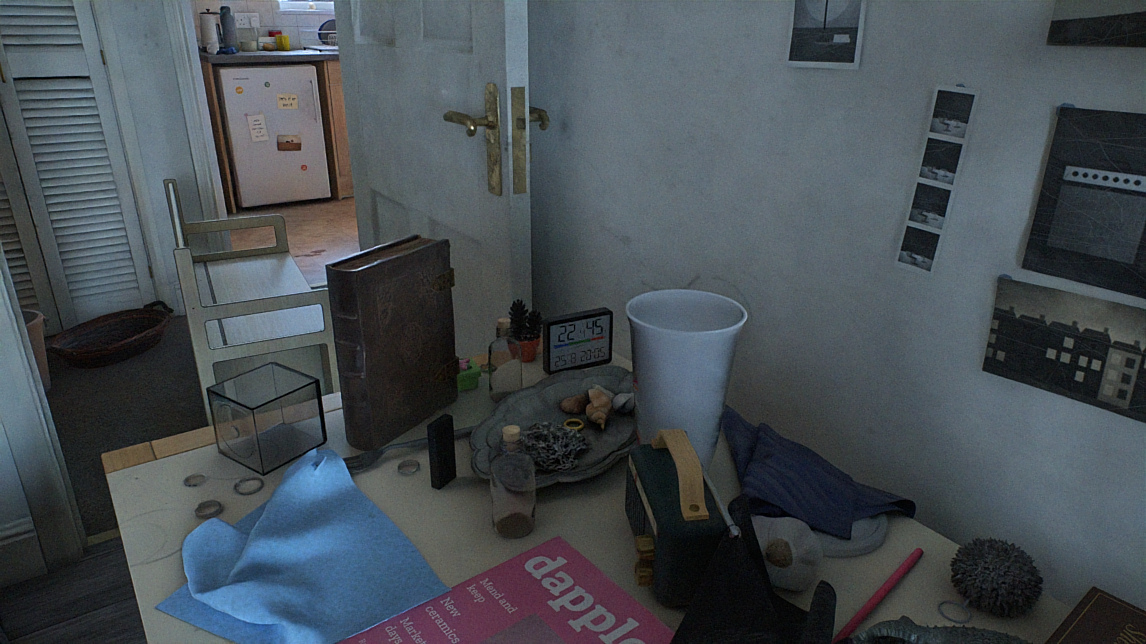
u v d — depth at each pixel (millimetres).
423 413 865
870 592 621
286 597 592
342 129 4939
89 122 2796
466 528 692
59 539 1727
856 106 840
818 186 903
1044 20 674
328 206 4914
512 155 1225
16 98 2656
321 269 3739
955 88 746
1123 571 720
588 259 1326
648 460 651
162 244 3056
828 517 686
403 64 1473
